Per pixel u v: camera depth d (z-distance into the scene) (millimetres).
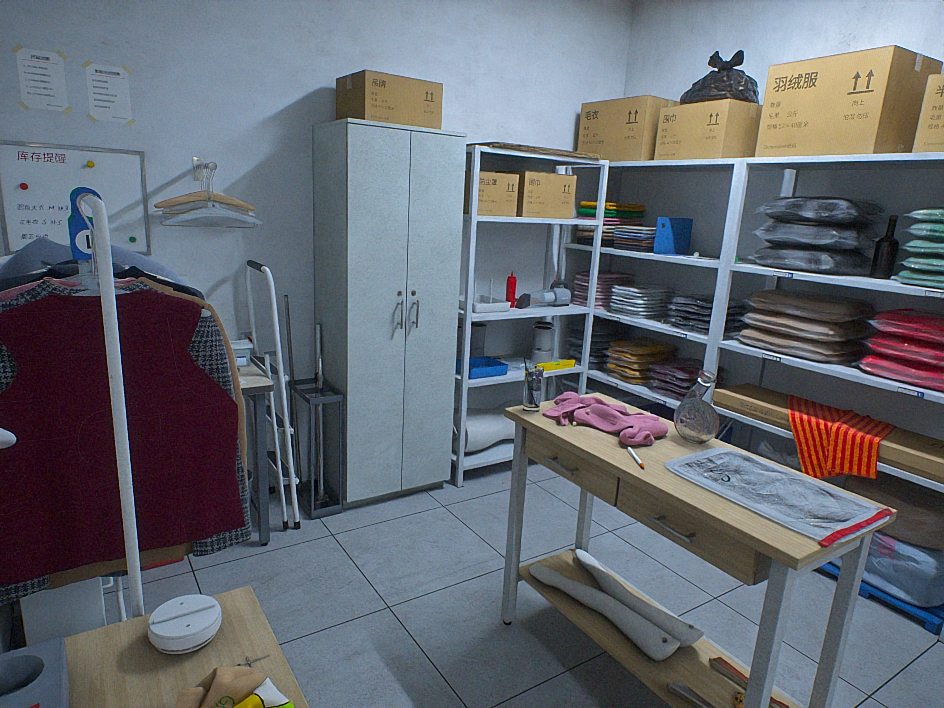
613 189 4117
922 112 2271
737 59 3042
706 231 3555
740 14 3262
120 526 1304
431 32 3167
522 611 2394
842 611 1595
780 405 2898
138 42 2500
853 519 1440
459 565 2673
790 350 2786
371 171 2700
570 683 2045
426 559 2704
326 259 2953
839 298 2781
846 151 2490
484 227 3627
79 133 2465
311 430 2862
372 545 2789
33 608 1937
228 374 1392
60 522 1242
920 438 2553
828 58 2519
